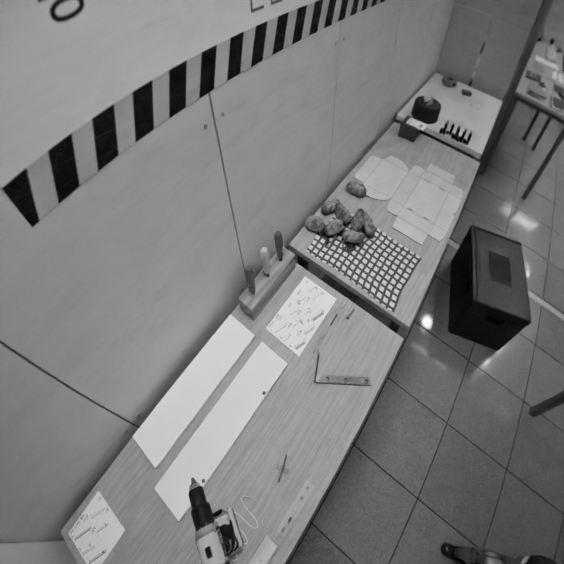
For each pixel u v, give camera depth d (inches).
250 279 37.19
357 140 55.76
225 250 36.23
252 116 29.11
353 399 35.86
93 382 26.65
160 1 16.21
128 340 28.58
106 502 30.63
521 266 65.69
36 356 20.14
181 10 17.67
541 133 109.20
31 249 16.80
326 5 29.42
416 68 66.30
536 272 82.08
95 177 18.63
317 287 43.95
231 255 37.84
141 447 33.04
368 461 60.01
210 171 27.96
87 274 21.44
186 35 18.98
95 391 27.35
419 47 61.22
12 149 13.39
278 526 29.56
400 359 70.64
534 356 69.01
